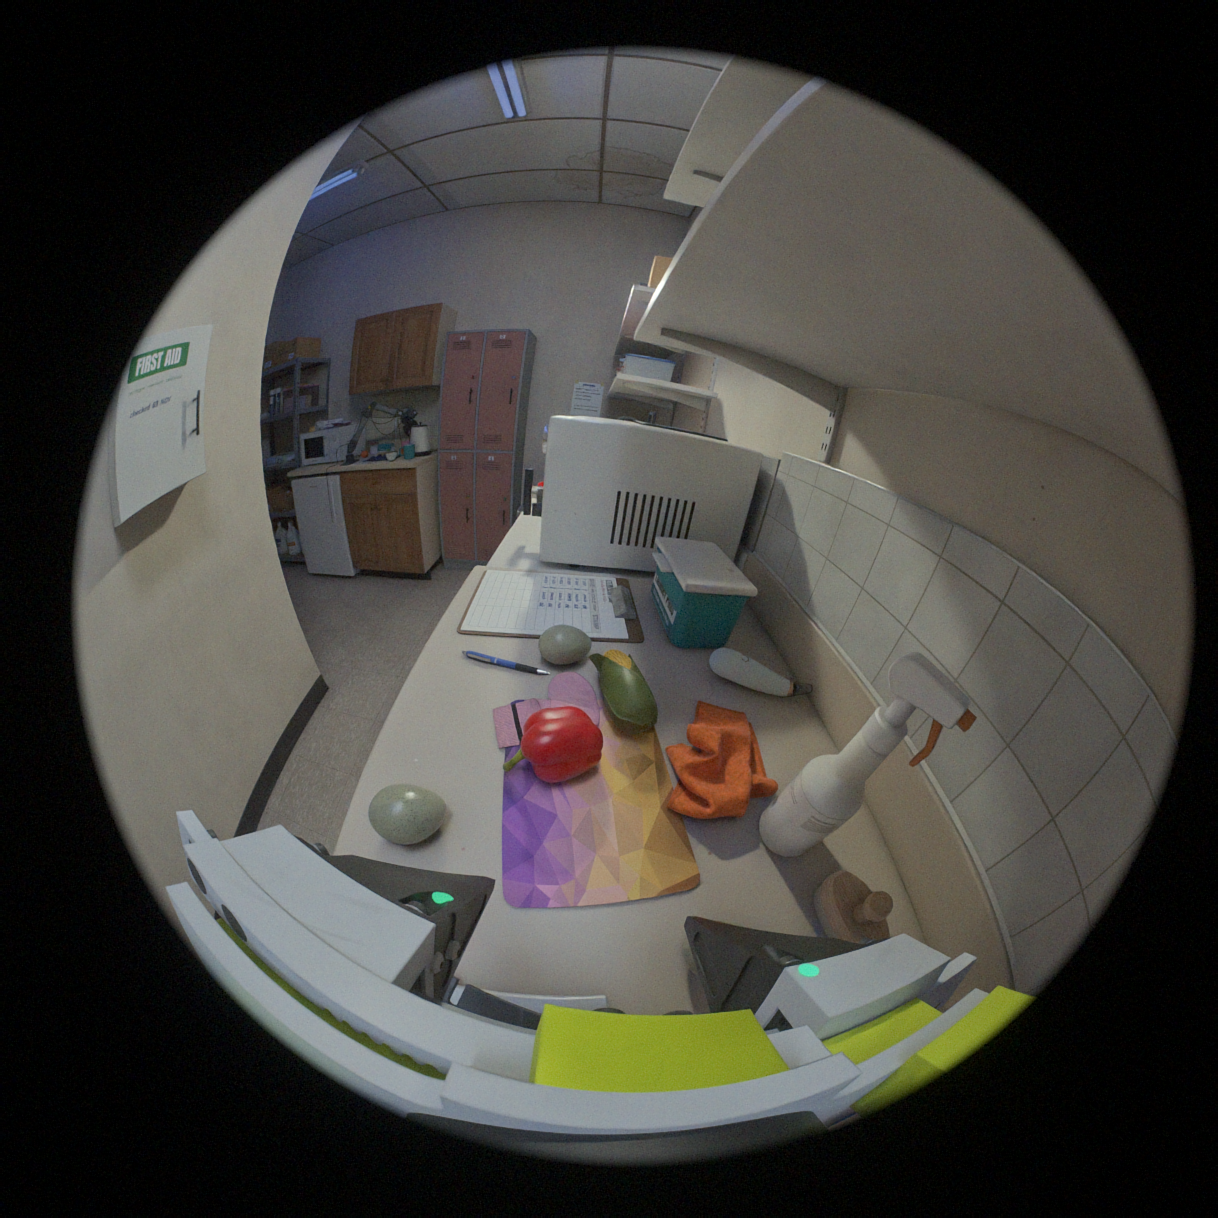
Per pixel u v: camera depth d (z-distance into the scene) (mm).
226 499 531
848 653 440
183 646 376
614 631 578
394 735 326
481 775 318
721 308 265
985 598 224
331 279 1105
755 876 259
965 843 174
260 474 679
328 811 787
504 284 1608
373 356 1501
